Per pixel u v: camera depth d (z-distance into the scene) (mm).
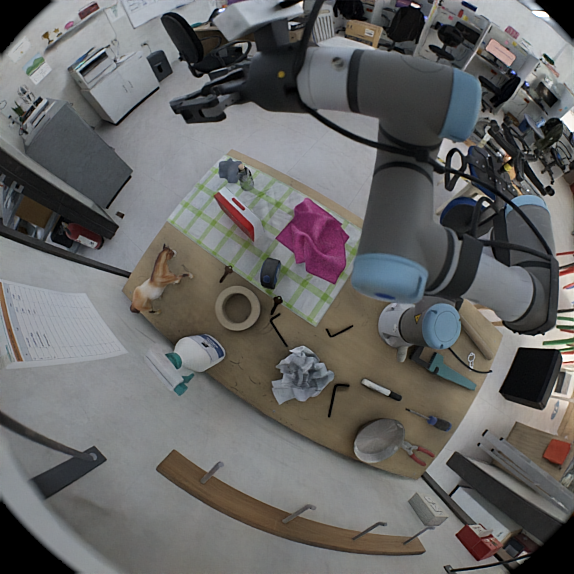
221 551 96
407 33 1468
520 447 838
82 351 251
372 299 553
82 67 752
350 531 181
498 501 409
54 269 335
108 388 240
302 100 144
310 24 80
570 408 929
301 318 545
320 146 1569
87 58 729
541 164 1732
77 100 1175
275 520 173
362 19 1718
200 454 255
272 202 602
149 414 263
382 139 160
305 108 152
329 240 569
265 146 1569
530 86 1072
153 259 574
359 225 590
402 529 205
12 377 89
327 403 505
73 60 690
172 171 1541
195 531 111
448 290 154
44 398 119
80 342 263
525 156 639
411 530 200
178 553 69
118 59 1181
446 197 1500
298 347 522
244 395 509
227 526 140
